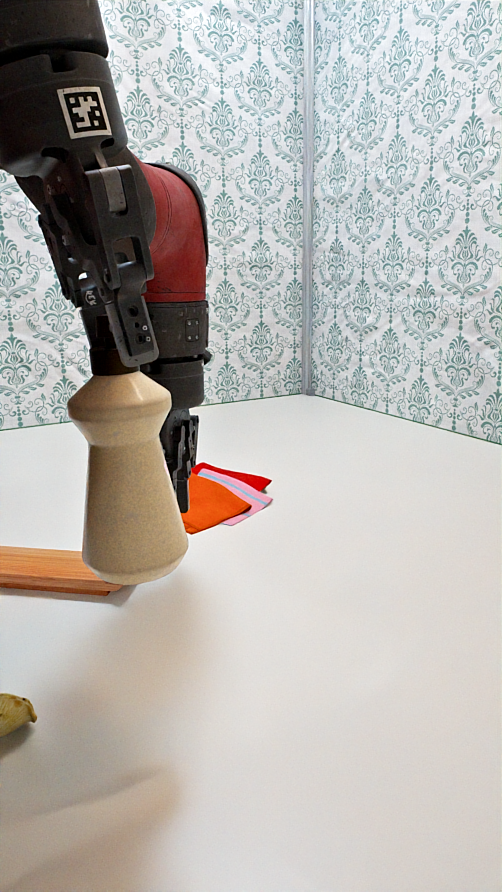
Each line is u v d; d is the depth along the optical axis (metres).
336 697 0.507
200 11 1.409
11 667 0.548
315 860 0.363
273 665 0.550
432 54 1.245
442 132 1.254
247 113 1.519
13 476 1.074
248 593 0.676
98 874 0.354
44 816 0.394
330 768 0.433
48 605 0.653
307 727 0.474
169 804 0.404
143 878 0.352
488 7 1.120
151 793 0.413
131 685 0.524
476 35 1.152
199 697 0.509
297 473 1.078
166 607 0.648
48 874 0.354
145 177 0.482
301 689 0.518
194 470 1.015
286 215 1.633
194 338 0.620
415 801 0.404
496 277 1.195
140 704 0.501
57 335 1.407
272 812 0.397
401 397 1.463
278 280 1.662
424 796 0.408
